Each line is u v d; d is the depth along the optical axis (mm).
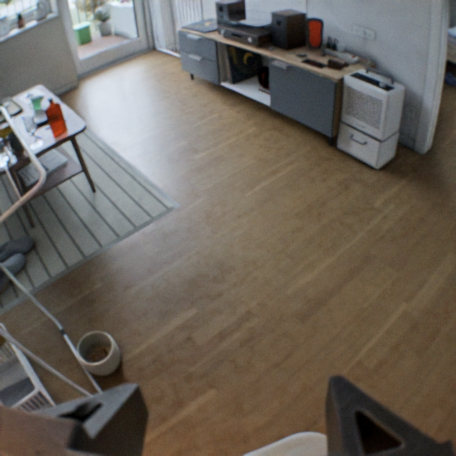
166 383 1392
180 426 1264
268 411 1288
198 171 2308
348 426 95
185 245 1894
